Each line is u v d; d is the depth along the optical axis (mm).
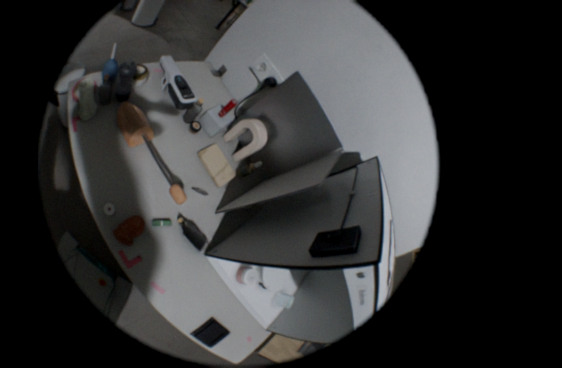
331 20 335
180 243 385
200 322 316
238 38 578
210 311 347
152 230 355
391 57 262
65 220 603
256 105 525
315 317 358
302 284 564
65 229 581
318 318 346
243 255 316
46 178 556
